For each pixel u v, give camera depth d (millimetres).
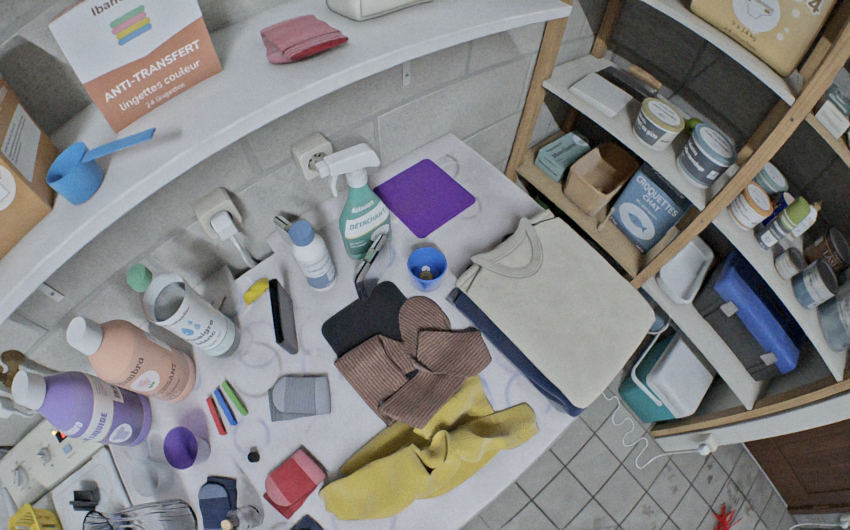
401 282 661
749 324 761
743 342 804
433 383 554
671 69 820
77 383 368
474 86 785
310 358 590
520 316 556
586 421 1355
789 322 715
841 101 292
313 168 619
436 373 551
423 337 584
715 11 435
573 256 614
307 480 479
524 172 1177
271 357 588
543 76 857
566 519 1160
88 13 158
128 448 486
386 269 673
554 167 1123
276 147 565
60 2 183
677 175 717
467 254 691
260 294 638
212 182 522
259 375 572
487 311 559
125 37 197
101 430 390
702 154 632
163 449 495
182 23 225
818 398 527
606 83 856
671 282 978
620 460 1264
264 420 535
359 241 626
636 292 572
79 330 331
